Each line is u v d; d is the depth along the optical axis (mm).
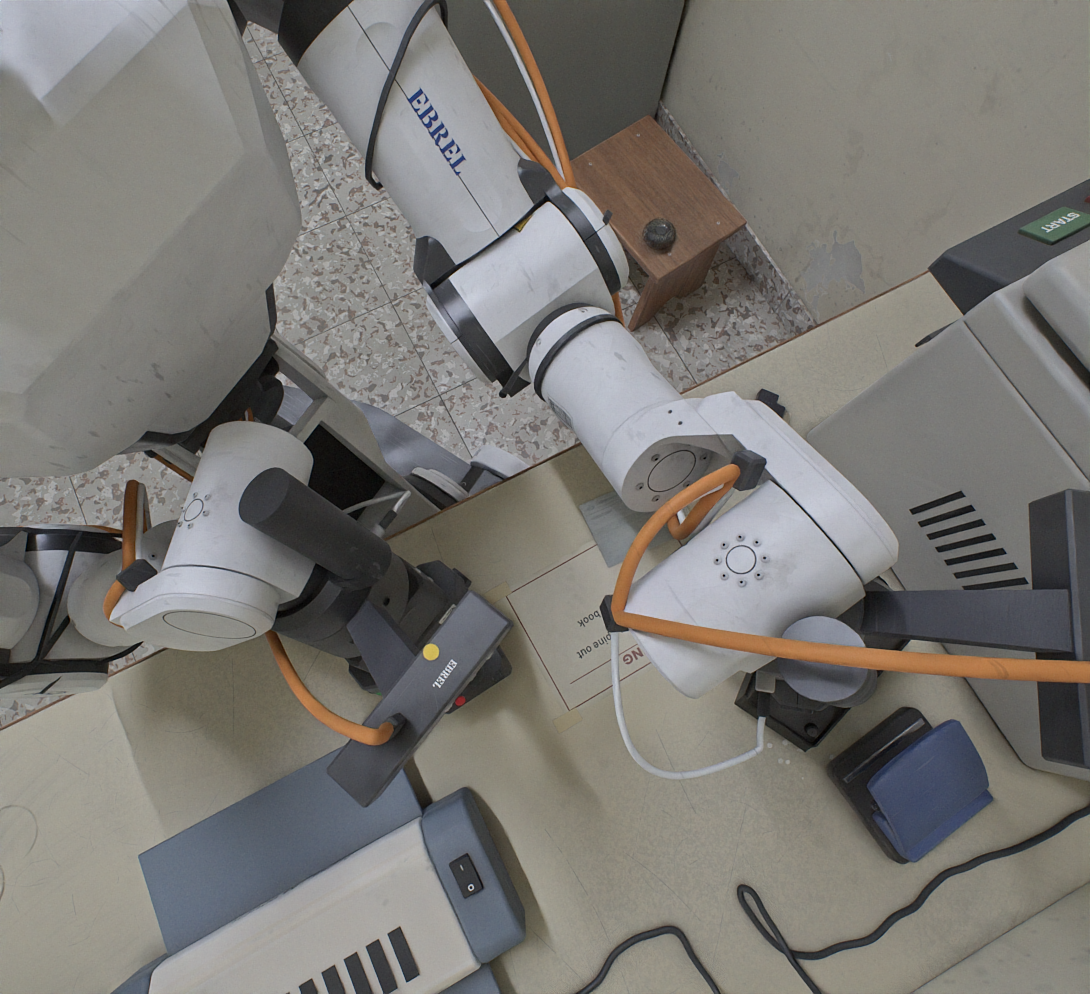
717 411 306
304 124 1723
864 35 1051
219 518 333
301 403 1337
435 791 605
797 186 1331
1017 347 416
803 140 1261
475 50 1224
